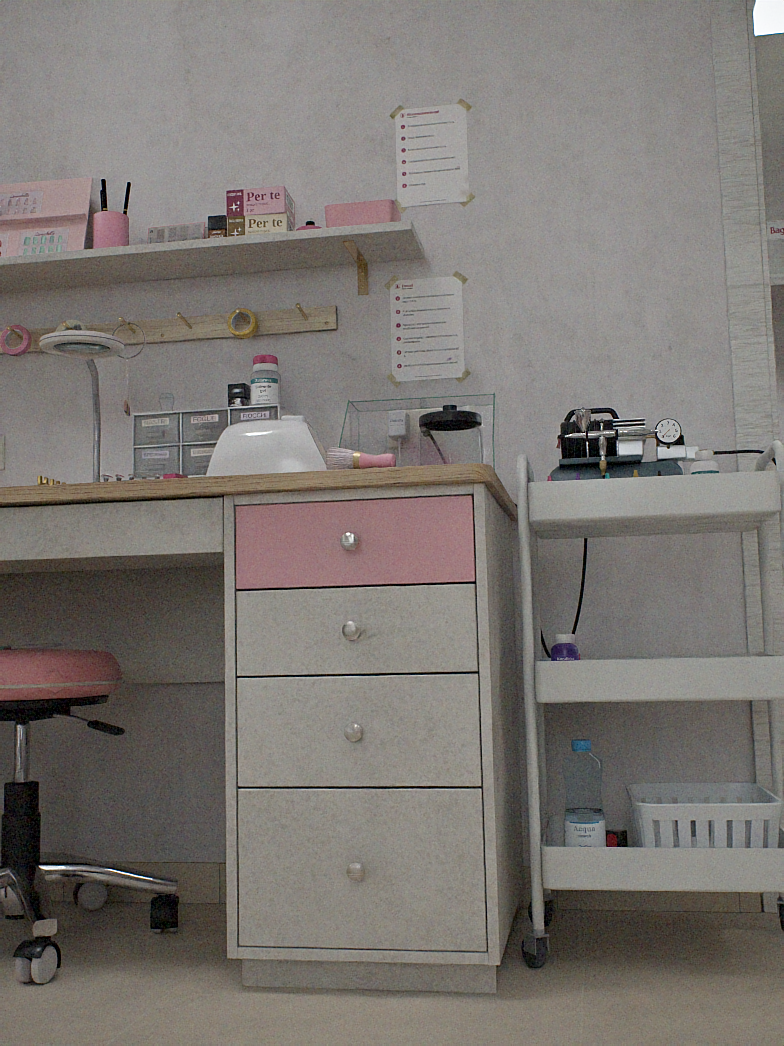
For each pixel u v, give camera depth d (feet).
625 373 7.269
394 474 5.447
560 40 7.583
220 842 7.408
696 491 5.701
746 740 6.901
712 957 5.844
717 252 7.247
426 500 5.509
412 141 7.687
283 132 7.865
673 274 7.282
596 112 7.486
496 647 5.750
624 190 7.397
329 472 5.505
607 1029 4.804
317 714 5.491
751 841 5.594
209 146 7.952
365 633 5.492
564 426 6.472
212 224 7.433
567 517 5.801
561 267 7.416
